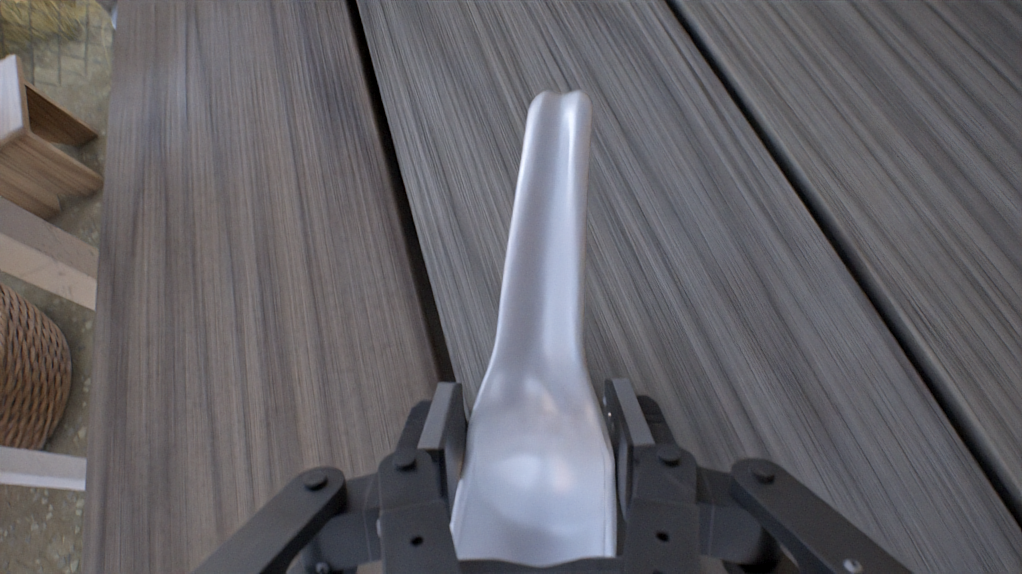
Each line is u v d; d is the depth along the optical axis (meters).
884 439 0.161
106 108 1.589
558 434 0.150
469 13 0.271
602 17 0.254
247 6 0.304
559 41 0.252
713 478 0.120
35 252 0.366
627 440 0.129
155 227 0.246
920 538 0.149
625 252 0.201
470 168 0.230
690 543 0.089
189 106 0.277
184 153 0.263
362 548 0.116
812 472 0.161
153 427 0.204
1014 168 0.188
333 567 0.115
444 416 0.142
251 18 0.299
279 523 0.104
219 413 0.201
